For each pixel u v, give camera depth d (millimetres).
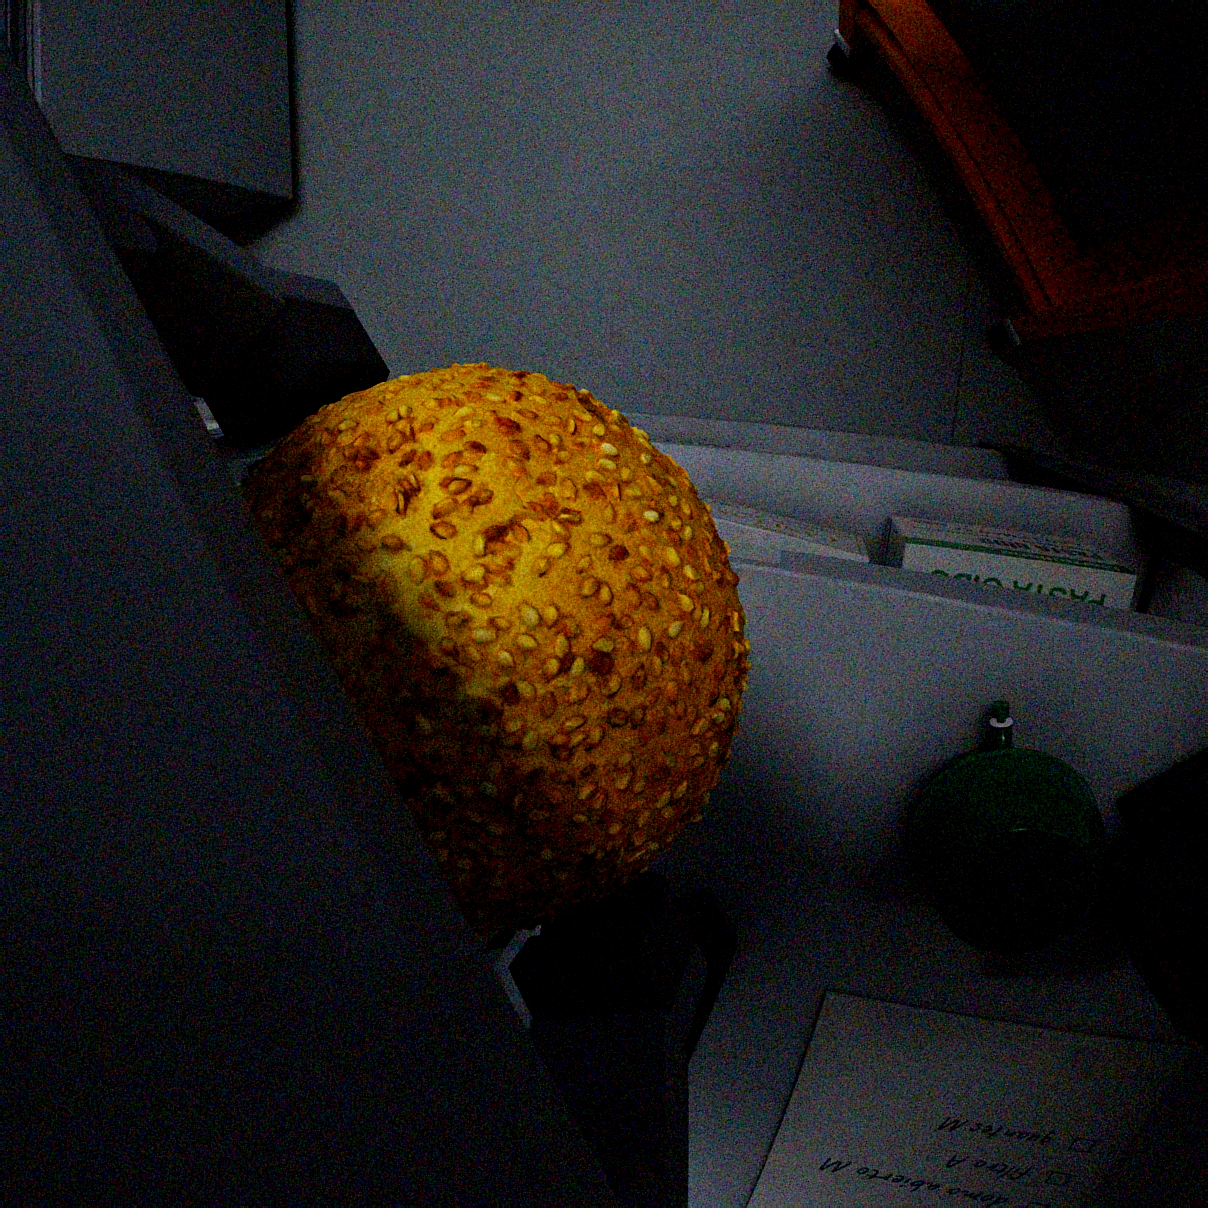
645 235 913
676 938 71
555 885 67
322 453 71
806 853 210
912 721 179
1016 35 363
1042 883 124
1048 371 623
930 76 481
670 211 879
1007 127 451
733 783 223
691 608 60
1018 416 664
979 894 136
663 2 767
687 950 72
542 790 61
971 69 452
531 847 64
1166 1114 125
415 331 1204
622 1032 65
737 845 227
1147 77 301
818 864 208
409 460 65
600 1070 63
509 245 1049
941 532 383
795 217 775
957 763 156
